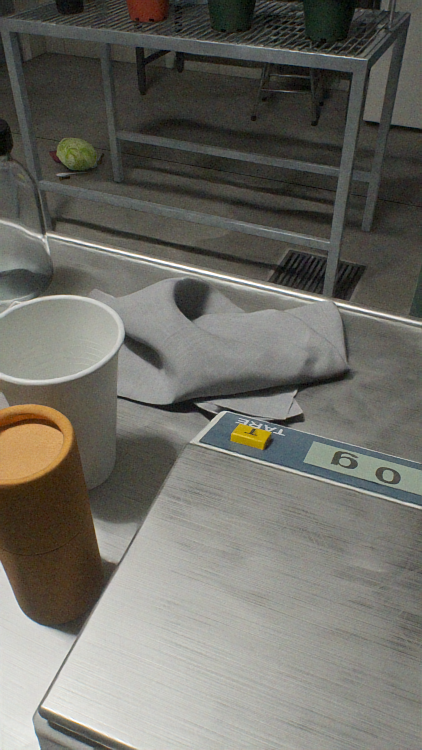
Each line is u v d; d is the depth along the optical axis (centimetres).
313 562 29.8
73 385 33.3
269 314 51.7
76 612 33.7
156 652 26.6
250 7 178.7
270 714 24.7
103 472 40.5
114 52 436.8
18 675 31.9
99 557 34.3
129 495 40.5
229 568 29.6
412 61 310.1
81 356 40.4
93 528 32.6
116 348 34.3
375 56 169.8
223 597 28.5
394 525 31.4
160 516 31.8
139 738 24.0
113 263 62.3
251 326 50.7
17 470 27.6
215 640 26.9
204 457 34.8
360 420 45.6
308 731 24.2
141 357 50.9
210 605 28.2
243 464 34.4
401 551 30.2
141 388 47.4
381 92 324.7
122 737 24.1
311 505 32.3
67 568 31.0
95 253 63.8
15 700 31.0
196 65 418.2
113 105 266.6
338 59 165.2
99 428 37.2
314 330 49.2
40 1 436.7
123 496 40.5
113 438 39.8
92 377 33.8
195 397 46.1
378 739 24.0
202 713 24.7
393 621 27.6
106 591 28.7
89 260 62.8
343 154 180.0
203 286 54.0
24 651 32.8
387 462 38.6
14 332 37.7
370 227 251.1
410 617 27.7
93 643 26.9
